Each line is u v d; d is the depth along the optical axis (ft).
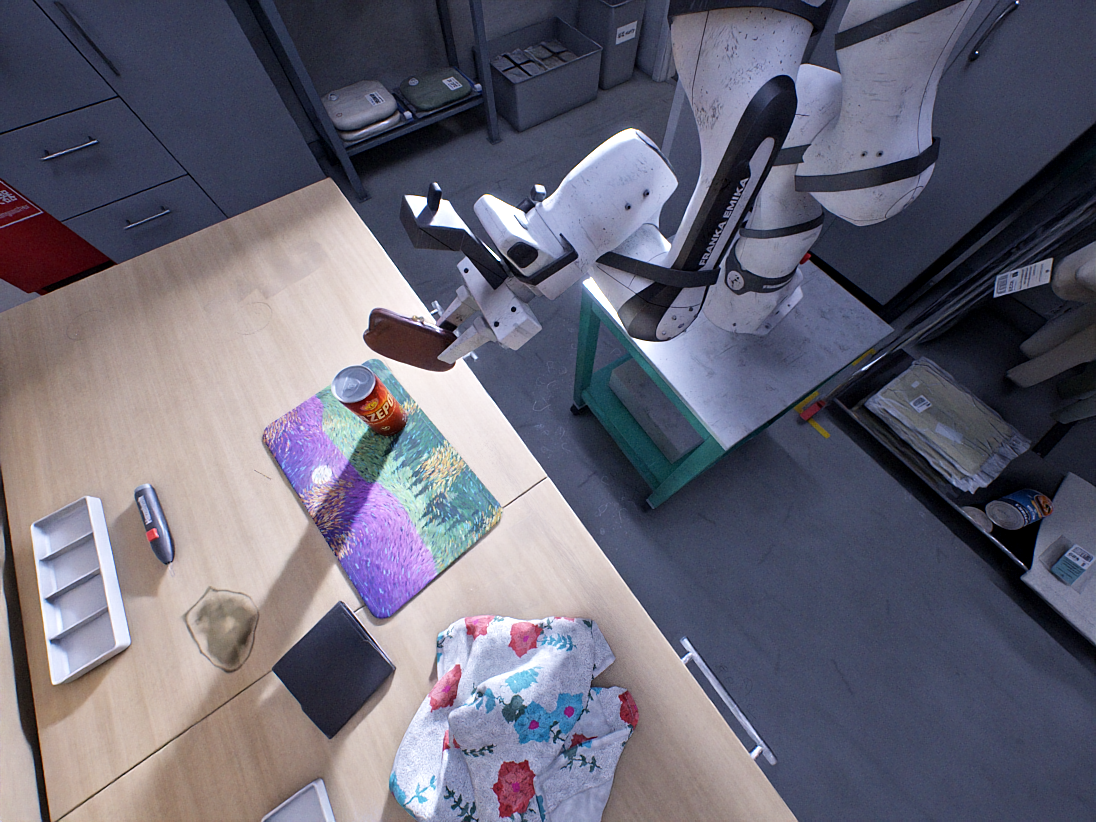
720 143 1.066
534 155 6.885
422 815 1.272
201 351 2.133
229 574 1.672
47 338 2.170
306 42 5.710
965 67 3.531
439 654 1.529
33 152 4.140
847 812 3.322
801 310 2.728
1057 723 3.569
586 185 1.233
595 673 1.499
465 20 6.635
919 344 5.251
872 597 3.997
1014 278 2.808
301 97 5.905
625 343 2.762
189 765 1.411
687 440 3.580
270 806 1.364
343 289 2.308
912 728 3.556
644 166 1.203
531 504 1.790
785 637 3.853
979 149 3.730
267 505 1.791
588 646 1.482
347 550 1.703
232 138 4.981
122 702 1.488
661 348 2.602
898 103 1.391
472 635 1.530
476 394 2.022
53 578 1.653
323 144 6.513
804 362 2.555
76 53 3.846
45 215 4.974
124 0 3.783
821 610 3.949
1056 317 4.296
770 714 3.601
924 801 3.350
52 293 2.300
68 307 2.258
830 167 1.624
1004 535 3.863
